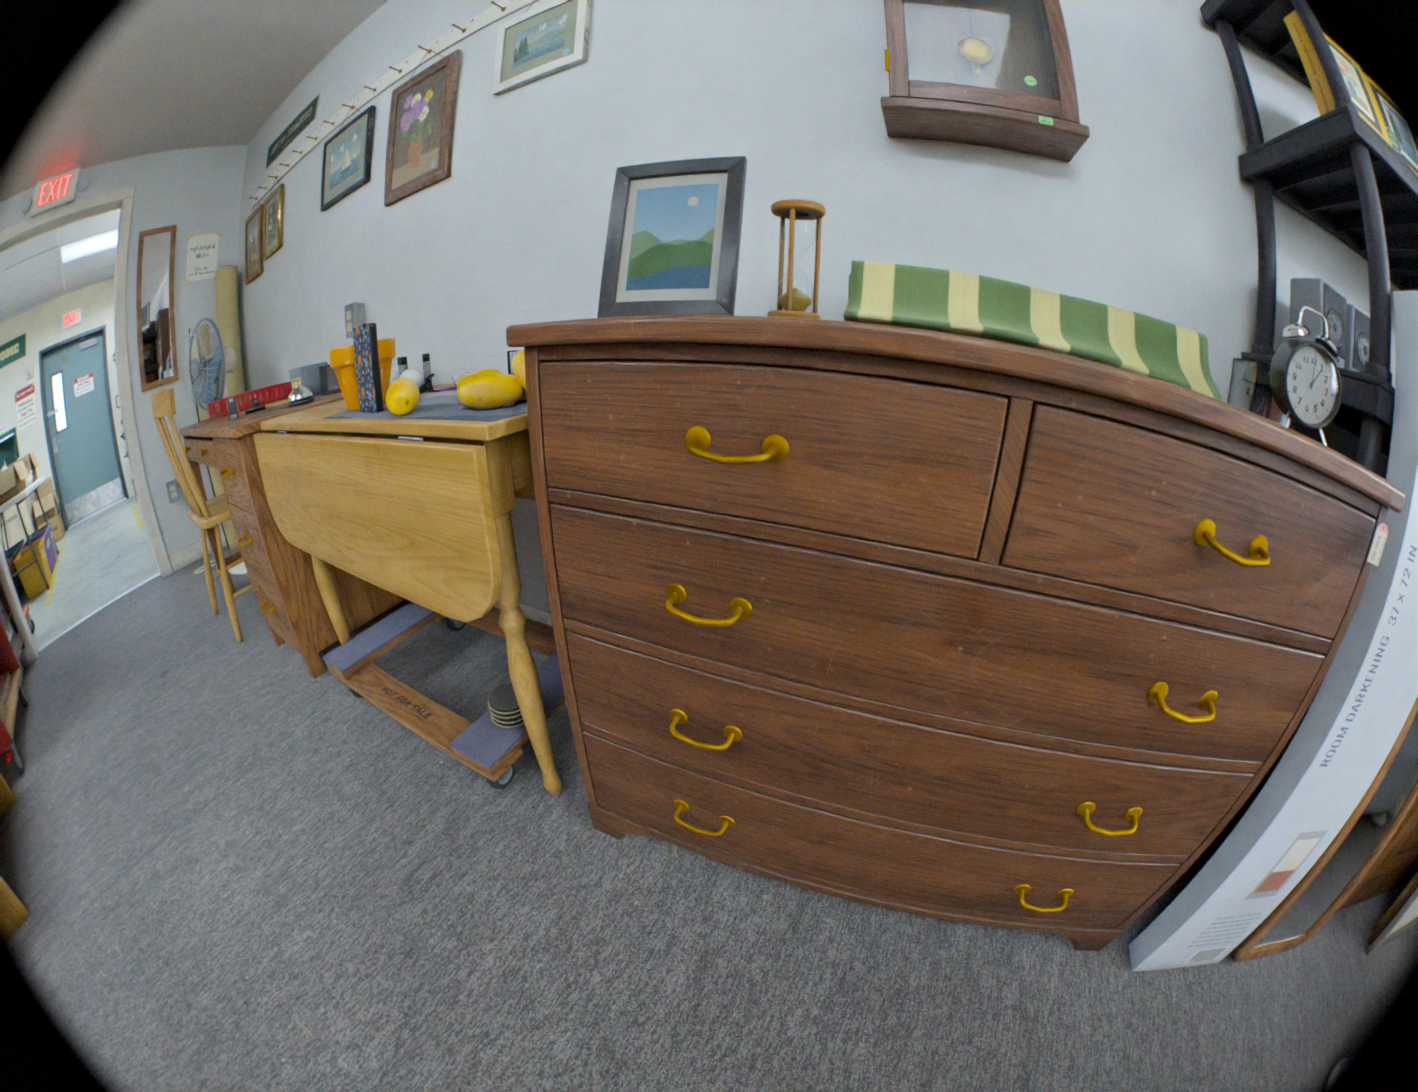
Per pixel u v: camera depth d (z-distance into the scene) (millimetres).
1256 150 265
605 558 567
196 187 1069
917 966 584
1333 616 239
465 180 938
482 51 758
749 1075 440
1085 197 536
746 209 773
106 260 1516
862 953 620
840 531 447
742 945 646
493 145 874
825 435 418
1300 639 270
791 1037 495
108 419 2538
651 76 701
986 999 503
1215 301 493
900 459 400
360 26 780
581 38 673
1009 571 398
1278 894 301
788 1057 465
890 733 511
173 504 1556
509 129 844
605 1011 526
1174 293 530
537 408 523
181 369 1433
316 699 1058
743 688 564
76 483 2223
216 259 1402
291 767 835
